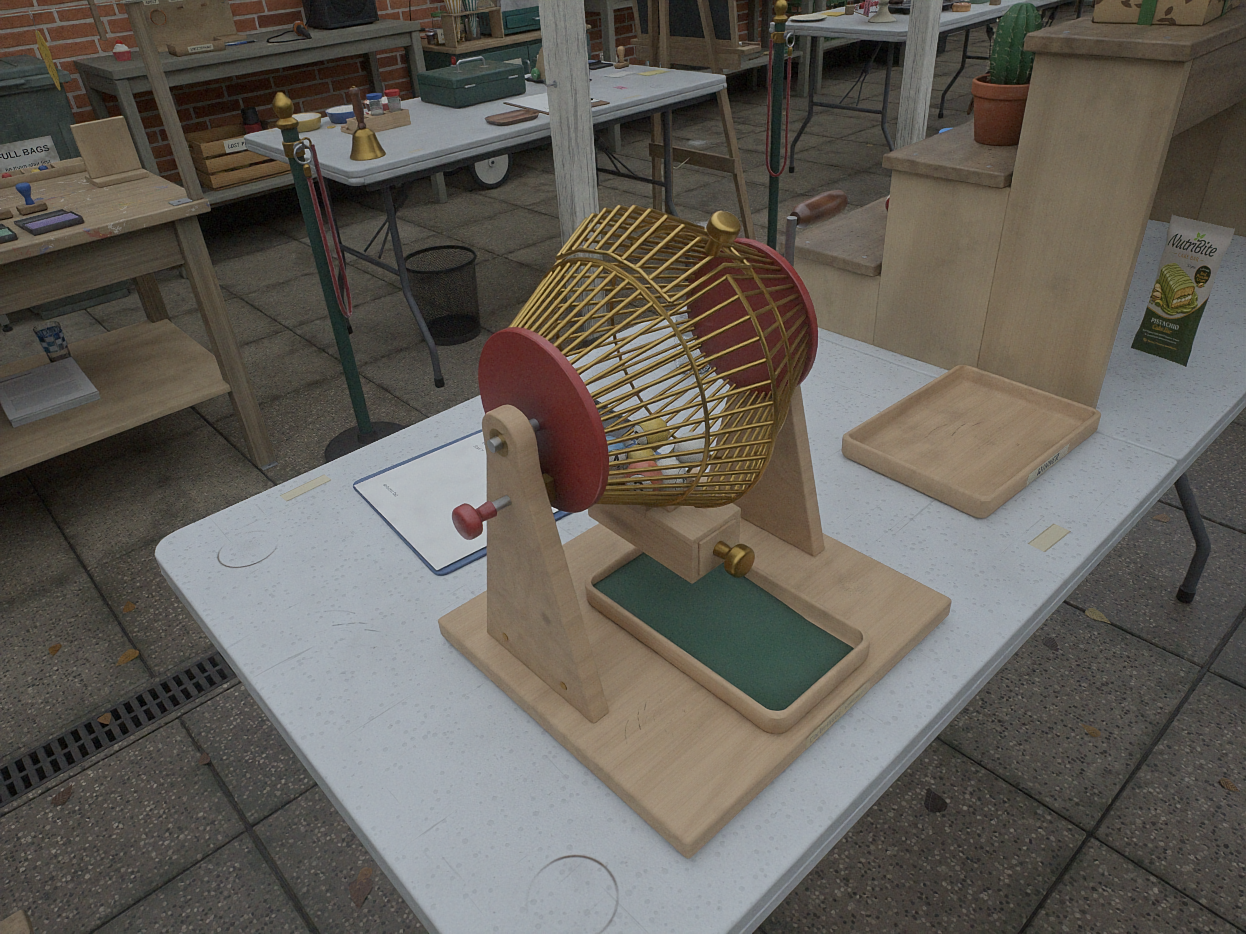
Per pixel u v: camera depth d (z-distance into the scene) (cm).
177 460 257.4
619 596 80.2
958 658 76.7
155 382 240.5
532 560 65.6
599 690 69.6
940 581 85.1
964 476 98.6
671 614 78.3
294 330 332.4
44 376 242.6
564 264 65.0
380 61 464.0
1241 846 137.8
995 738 157.7
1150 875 134.8
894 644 75.1
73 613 202.7
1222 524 203.8
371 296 356.5
